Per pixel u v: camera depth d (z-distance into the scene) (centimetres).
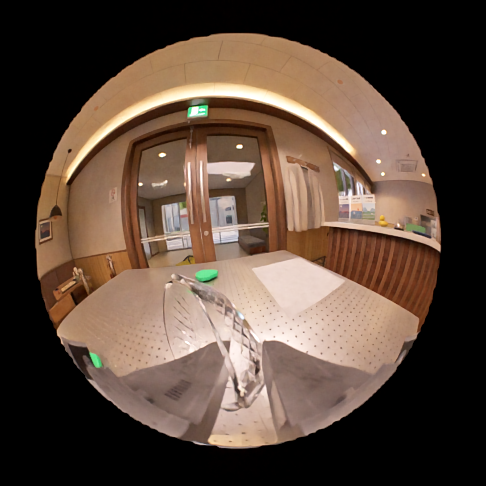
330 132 76.3
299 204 79.9
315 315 20.9
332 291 27.3
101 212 52.0
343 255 56.7
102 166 38.1
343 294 23.4
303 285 36.0
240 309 29.7
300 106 51.2
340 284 28.8
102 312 13.5
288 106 57.4
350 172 118.3
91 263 51.9
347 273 52.1
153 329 18.5
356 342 6.8
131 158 54.4
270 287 39.2
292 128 80.6
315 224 94.8
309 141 88.4
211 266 65.7
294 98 41.3
